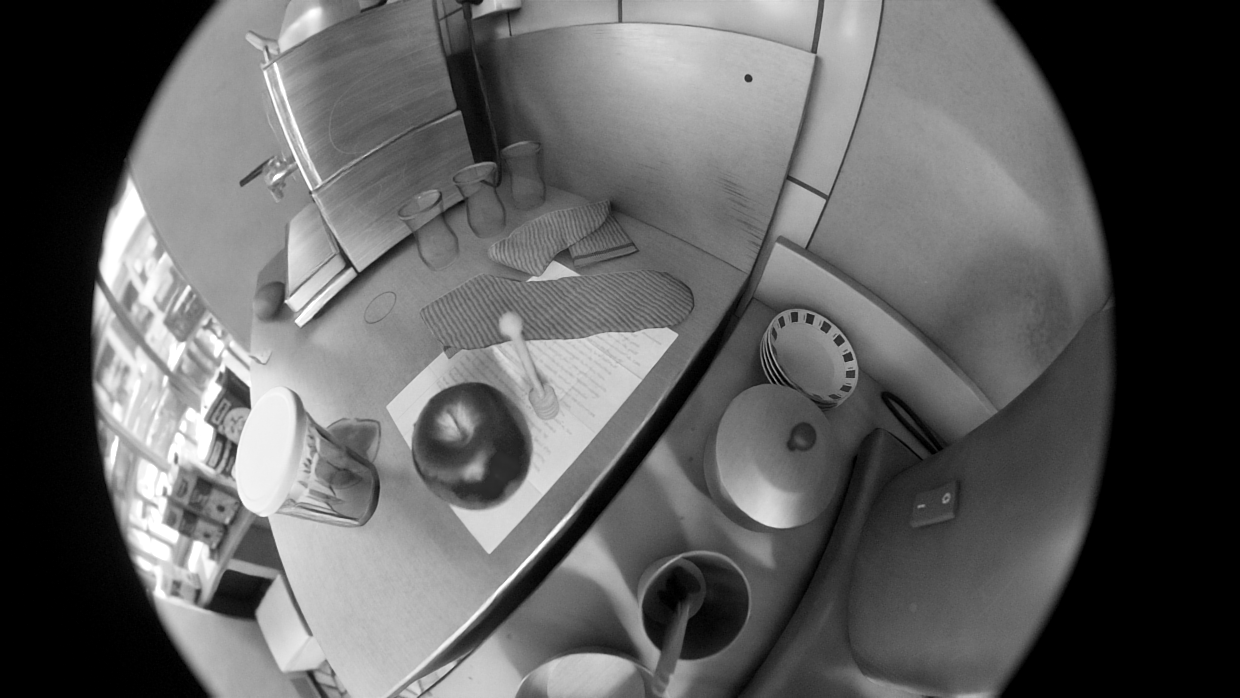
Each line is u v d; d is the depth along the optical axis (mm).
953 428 193
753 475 161
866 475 176
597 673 142
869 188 179
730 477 167
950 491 80
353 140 236
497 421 159
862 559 130
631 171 338
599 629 165
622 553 197
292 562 145
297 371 267
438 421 160
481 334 275
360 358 275
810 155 200
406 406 243
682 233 353
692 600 171
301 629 420
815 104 165
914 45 64
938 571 64
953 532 66
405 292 329
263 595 549
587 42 236
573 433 230
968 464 78
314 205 455
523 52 286
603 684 137
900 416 231
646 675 135
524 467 169
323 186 237
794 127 185
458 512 194
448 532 186
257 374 265
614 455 220
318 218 397
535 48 273
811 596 142
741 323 312
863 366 267
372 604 145
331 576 150
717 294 308
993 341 131
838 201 209
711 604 156
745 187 259
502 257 331
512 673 142
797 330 272
